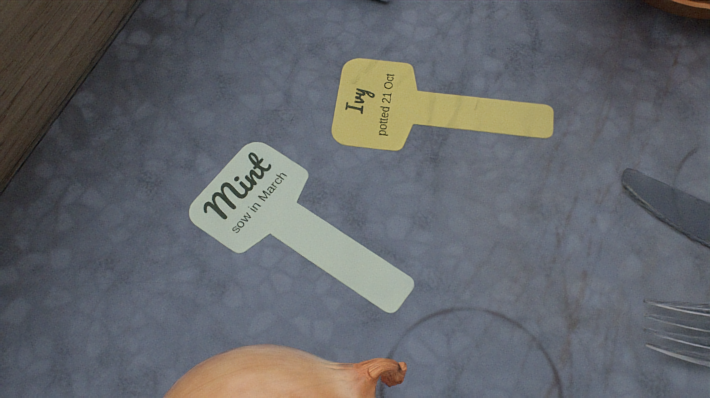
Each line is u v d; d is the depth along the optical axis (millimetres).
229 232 324
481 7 379
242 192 332
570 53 366
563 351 300
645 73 360
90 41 356
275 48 368
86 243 322
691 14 371
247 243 321
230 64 364
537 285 313
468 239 322
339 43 369
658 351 300
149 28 374
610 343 302
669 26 373
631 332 303
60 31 333
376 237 323
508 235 323
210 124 349
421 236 323
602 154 340
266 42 370
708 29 372
